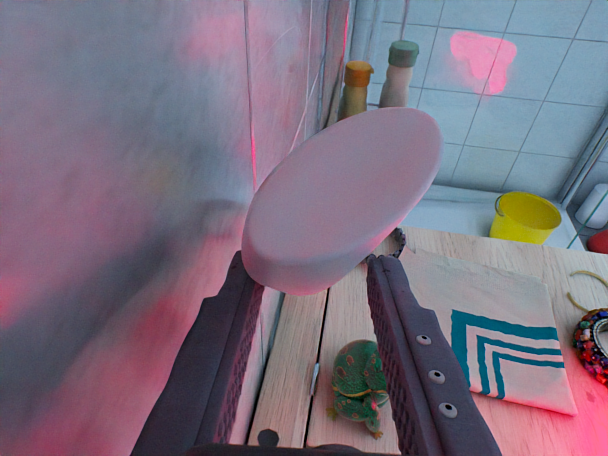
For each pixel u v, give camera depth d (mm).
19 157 64
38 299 72
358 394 319
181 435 75
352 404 321
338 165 87
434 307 425
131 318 108
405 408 91
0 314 65
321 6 413
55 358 79
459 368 95
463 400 86
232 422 92
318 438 331
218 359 94
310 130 480
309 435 332
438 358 97
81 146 78
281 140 295
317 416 343
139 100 96
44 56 66
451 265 472
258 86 206
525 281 458
